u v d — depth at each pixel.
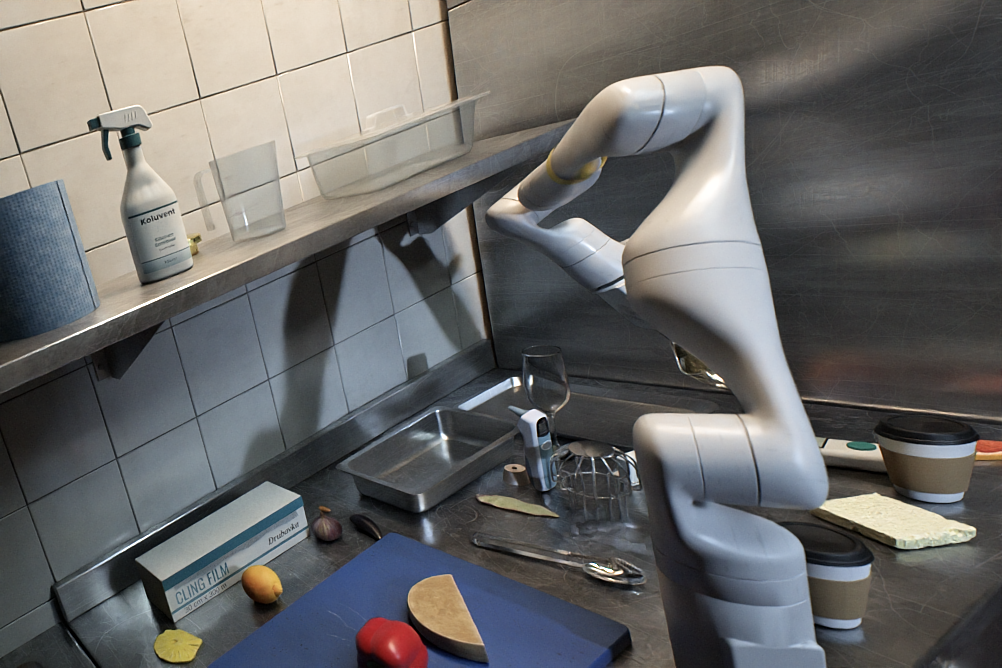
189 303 0.831
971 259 0.913
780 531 0.636
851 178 0.967
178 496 1.203
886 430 0.854
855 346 1.026
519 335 1.431
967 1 0.846
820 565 0.709
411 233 1.375
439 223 1.335
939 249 0.931
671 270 0.664
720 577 0.638
